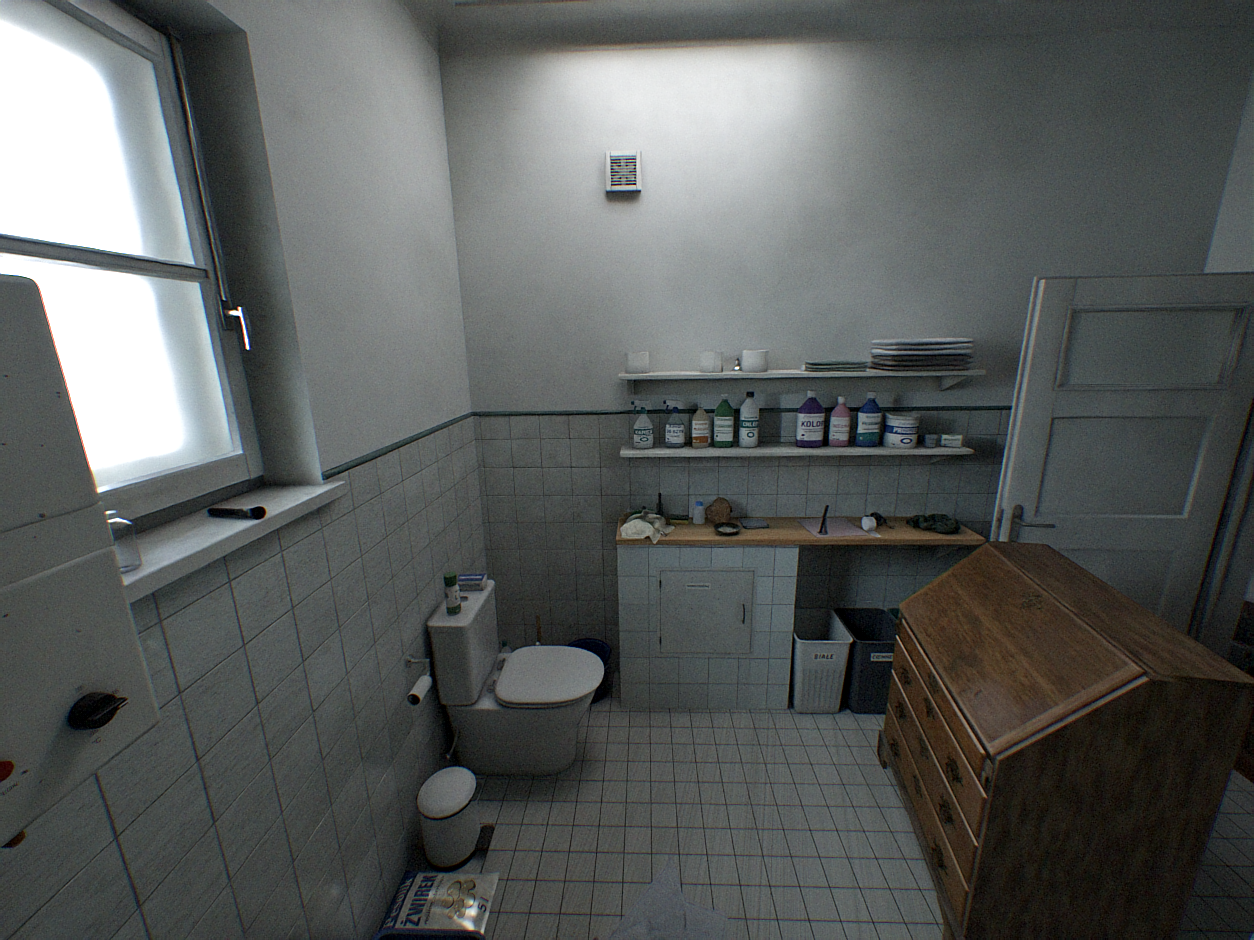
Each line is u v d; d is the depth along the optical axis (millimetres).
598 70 2139
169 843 906
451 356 2261
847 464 2504
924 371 2170
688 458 2525
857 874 1749
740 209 2250
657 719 2480
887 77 2109
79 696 573
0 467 505
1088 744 1240
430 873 1711
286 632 1204
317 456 1337
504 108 2186
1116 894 1318
